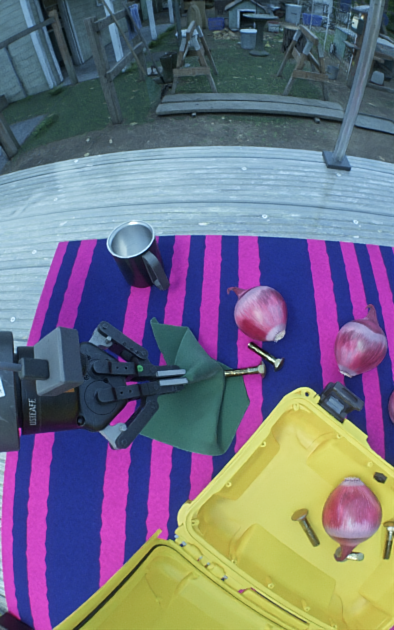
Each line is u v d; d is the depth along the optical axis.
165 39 3.902
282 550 0.282
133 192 0.555
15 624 0.214
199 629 0.167
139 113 2.368
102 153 2.097
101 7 3.339
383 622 0.184
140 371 0.276
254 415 0.368
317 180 0.550
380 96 2.595
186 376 0.308
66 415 0.202
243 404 0.372
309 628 0.191
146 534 0.309
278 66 2.906
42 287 0.471
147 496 0.330
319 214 0.508
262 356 0.389
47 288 0.465
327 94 2.296
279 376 0.387
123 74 2.904
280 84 2.593
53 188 0.587
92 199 0.556
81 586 0.274
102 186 0.572
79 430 0.367
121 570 0.166
